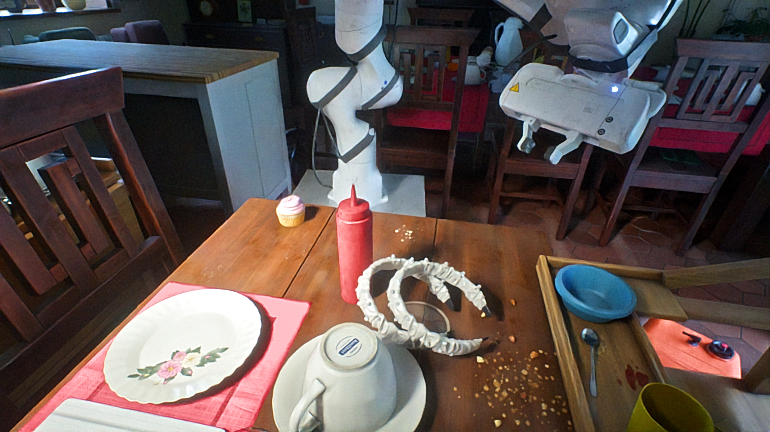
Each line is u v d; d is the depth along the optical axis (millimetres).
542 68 549
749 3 3330
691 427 400
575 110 509
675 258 2032
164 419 449
